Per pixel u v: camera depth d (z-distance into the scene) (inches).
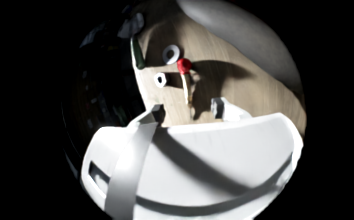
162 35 4.84
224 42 3.26
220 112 2.86
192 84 6.02
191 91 6.34
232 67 3.93
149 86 8.59
